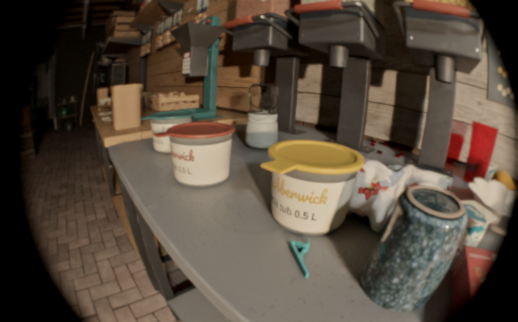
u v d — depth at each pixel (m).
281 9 0.561
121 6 3.708
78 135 3.867
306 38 0.483
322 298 0.158
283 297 0.161
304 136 0.742
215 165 0.350
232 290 0.165
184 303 0.702
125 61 2.980
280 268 0.196
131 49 2.678
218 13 1.162
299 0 0.603
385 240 0.152
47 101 6.287
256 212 0.294
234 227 0.258
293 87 0.747
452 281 0.140
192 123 0.409
